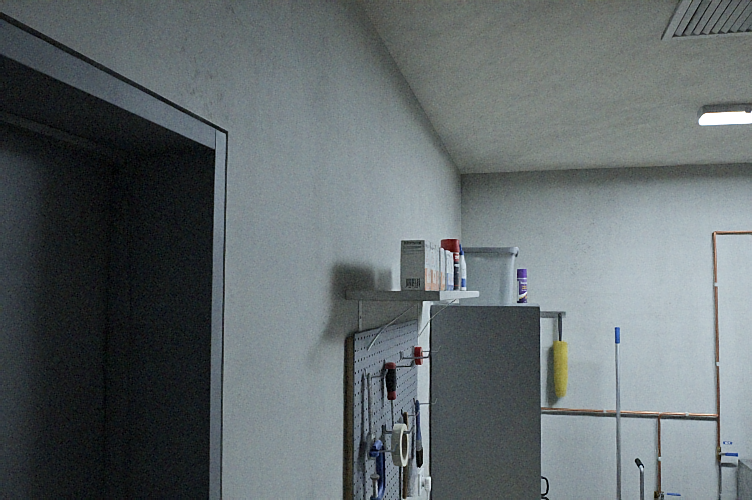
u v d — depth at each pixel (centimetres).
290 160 108.1
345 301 139.5
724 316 339.2
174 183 83.3
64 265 75.8
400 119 201.8
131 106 64.5
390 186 186.1
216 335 81.9
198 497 79.6
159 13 69.5
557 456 356.5
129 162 84.0
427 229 252.7
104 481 82.2
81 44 57.0
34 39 51.4
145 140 76.7
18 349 68.5
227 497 84.0
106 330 83.3
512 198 372.2
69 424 76.1
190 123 76.0
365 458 146.5
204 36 79.4
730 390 336.0
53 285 73.9
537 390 243.6
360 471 142.1
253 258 93.2
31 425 70.1
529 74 205.1
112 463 81.7
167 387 81.7
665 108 241.0
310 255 117.6
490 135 286.6
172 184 83.4
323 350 124.3
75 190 77.8
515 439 244.5
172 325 82.0
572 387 356.9
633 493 345.0
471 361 250.7
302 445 112.2
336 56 134.7
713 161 338.0
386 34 173.7
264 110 97.6
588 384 354.9
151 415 82.0
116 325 82.8
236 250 87.8
